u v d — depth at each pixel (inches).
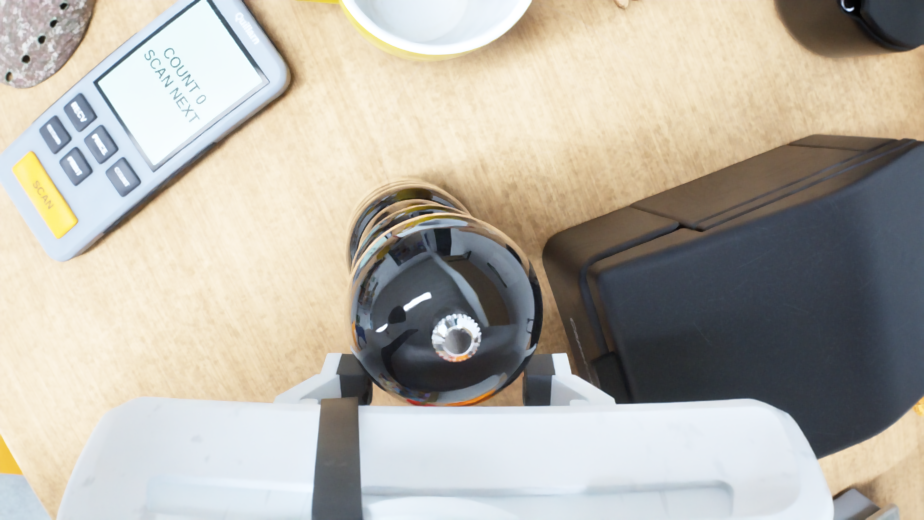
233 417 7.99
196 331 16.33
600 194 16.93
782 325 12.52
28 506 52.12
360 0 14.77
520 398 17.52
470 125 16.31
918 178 12.57
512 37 16.09
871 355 12.50
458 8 15.58
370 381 10.25
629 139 16.79
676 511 6.61
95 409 16.32
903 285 12.58
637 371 13.03
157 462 7.18
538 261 17.01
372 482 7.02
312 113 15.86
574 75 16.40
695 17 16.49
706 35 16.60
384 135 16.13
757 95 17.00
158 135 14.68
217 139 15.14
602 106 16.59
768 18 16.71
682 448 7.36
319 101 15.83
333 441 7.19
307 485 6.98
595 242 14.63
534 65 16.25
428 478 7.07
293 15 15.44
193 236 15.97
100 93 14.37
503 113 16.36
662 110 16.77
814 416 12.88
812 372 12.67
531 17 16.06
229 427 7.81
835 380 12.66
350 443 7.14
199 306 16.24
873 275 12.23
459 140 16.34
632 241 13.89
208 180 15.81
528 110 16.41
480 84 16.19
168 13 14.31
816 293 12.31
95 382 16.22
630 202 17.05
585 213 16.96
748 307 12.51
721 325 12.65
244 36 14.60
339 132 16.00
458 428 7.83
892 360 12.65
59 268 15.68
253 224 16.10
